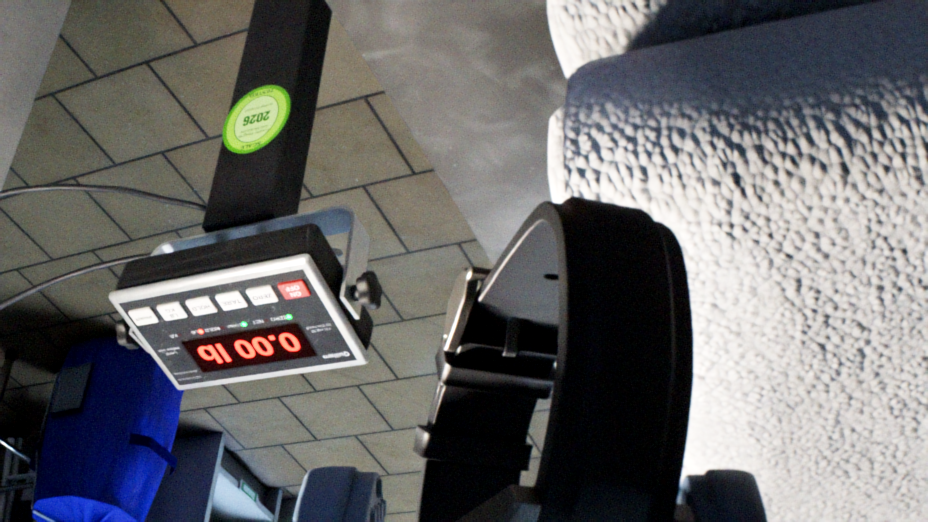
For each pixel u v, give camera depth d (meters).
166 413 2.748
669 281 0.159
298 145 1.018
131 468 2.649
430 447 0.220
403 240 2.304
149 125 2.181
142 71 2.068
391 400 2.792
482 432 0.221
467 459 0.221
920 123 0.210
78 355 2.802
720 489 0.165
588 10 0.280
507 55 0.507
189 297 0.918
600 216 0.164
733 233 0.242
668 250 0.163
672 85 0.248
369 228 2.296
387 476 3.101
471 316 0.207
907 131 0.212
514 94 0.525
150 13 1.949
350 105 2.033
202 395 2.947
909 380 0.264
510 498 0.158
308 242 0.868
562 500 0.157
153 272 0.937
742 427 0.298
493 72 0.517
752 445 0.304
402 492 3.158
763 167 0.230
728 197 0.237
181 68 2.043
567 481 0.157
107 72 2.087
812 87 0.226
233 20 1.925
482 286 0.201
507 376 0.212
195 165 2.249
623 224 0.163
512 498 0.158
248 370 0.964
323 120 2.078
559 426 0.156
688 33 0.269
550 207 0.170
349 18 0.510
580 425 0.156
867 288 0.243
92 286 2.652
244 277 0.885
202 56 2.009
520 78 0.516
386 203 2.225
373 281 0.882
